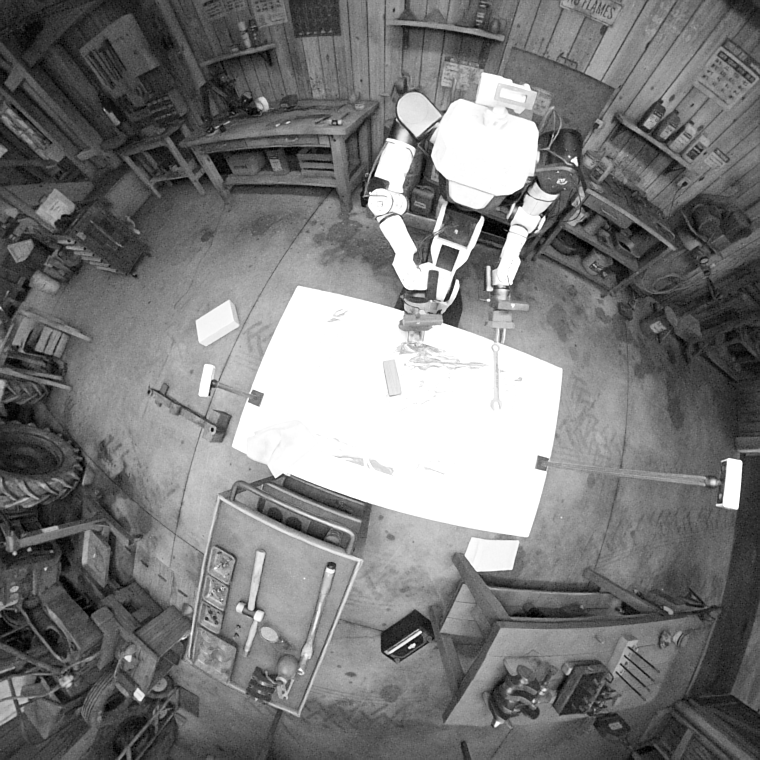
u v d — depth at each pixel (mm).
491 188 492
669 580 1173
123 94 953
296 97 1236
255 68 996
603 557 1298
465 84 968
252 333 1684
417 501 787
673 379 1642
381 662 1152
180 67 822
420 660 1156
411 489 796
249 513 657
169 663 958
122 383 1592
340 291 1757
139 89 943
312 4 576
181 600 1201
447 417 849
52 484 940
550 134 356
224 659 514
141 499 1376
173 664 963
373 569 1340
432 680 1103
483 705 495
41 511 1233
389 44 809
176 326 1710
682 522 1305
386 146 471
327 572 609
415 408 855
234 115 1258
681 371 1666
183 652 1043
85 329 1736
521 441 831
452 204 681
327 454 820
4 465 693
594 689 412
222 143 1273
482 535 1388
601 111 735
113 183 1693
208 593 586
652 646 491
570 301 1786
